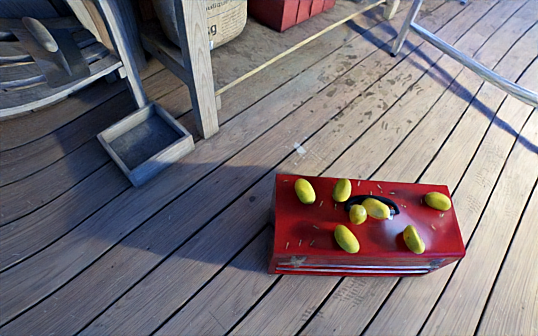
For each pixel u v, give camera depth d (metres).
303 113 1.248
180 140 0.995
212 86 0.944
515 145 1.314
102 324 0.743
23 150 0.997
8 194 0.907
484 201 1.113
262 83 1.318
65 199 0.917
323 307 0.842
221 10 0.967
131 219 0.914
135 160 0.990
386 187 0.807
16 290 0.773
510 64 1.700
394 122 1.283
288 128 1.193
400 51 1.594
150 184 0.987
